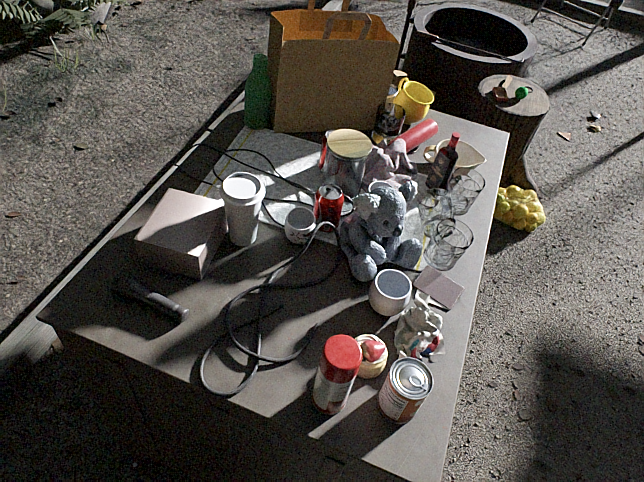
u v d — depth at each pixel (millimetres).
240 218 1024
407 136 1358
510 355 2089
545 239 2583
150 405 1098
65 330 927
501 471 1764
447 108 3180
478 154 1342
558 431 1887
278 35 1275
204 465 1289
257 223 1077
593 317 2267
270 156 1320
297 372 916
